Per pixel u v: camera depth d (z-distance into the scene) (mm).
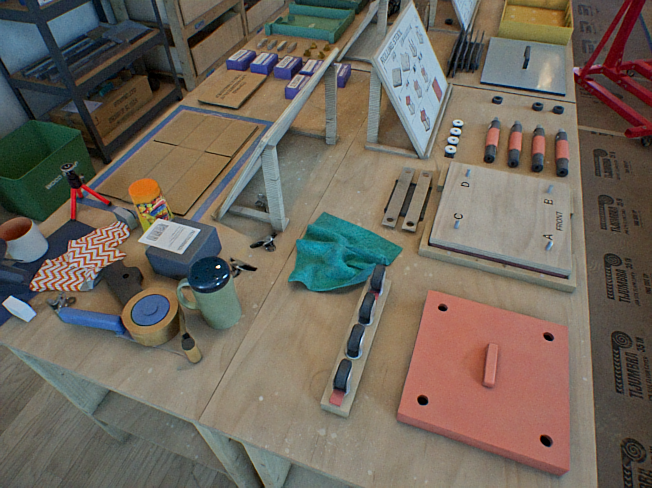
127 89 2774
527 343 791
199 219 1082
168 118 1412
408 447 704
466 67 1604
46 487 1442
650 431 1525
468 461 688
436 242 965
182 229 953
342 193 1139
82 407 1281
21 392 1673
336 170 1207
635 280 1984
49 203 2273
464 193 1057
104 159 2647
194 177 1186
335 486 1180
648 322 1830
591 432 713
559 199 1036
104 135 2683
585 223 2242
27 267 981
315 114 1410
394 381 782
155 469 1476
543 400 718
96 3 2859
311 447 707
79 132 2331
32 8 1991
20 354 1031
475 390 733
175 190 1150
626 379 1660
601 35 3858
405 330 854
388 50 1141
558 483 663
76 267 971
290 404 757
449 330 813
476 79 1552
